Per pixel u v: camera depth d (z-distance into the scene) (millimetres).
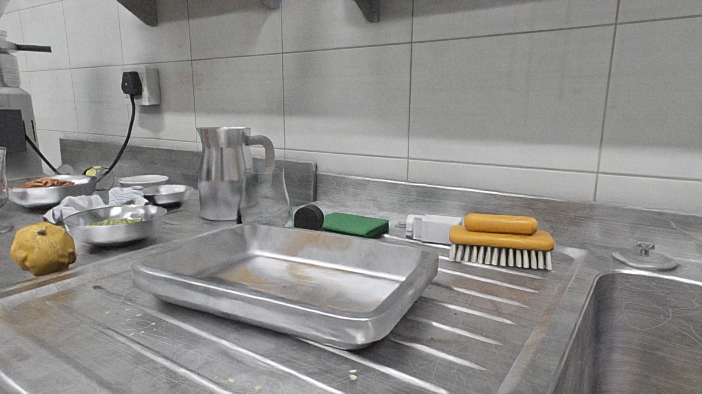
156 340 391
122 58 1269
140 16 1131
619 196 633
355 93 852
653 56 588
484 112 720
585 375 485
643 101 601
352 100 858
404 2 768
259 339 392
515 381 325
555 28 646
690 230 581
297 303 366
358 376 340
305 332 361
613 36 609
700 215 573
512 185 713
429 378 338
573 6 630
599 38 618
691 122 577
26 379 325
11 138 1048
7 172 1094
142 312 443
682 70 574
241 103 1030
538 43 661
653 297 540
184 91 1139
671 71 581
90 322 419
